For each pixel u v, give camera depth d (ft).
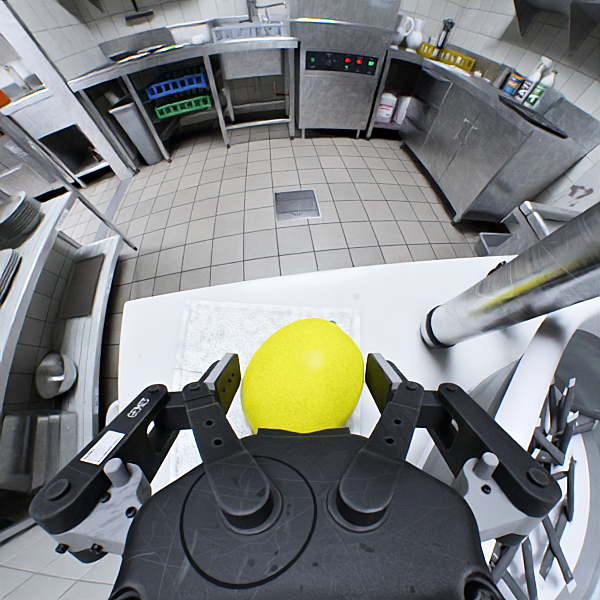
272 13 3.097
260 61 3.269
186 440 0.458
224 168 4.897
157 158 4.973
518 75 2.607
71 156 4.009
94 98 2.900
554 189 2.846
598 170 1.926
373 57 3.226
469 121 2.856
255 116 6.043
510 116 2.066
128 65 2.390
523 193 3.202
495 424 0.164
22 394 1.703
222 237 4.019
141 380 0.515
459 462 0.172
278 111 6.030
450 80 2.850
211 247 3.921
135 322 0.581
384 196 4.708
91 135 3.270
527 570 0.255
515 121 2.026
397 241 4.199
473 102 2.588
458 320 0.439
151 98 3.319
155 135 4.110
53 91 2.151
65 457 1.579
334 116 4.808
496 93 2.547
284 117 6.268
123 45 2.801
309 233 4.128
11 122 2.280
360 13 2.352
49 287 2.416
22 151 2.886
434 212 4.676
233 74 3.424
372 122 5.121
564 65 1.826
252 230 4.102
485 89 2.478
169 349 0.562
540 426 0.449
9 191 3.484
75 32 2.009
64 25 1.774
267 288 0.653
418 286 0.685
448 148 3.685
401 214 4.517
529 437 0.168
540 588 0.232
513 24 2.199
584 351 0.378
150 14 2.435
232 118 5.737
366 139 5.757
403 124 4.958
